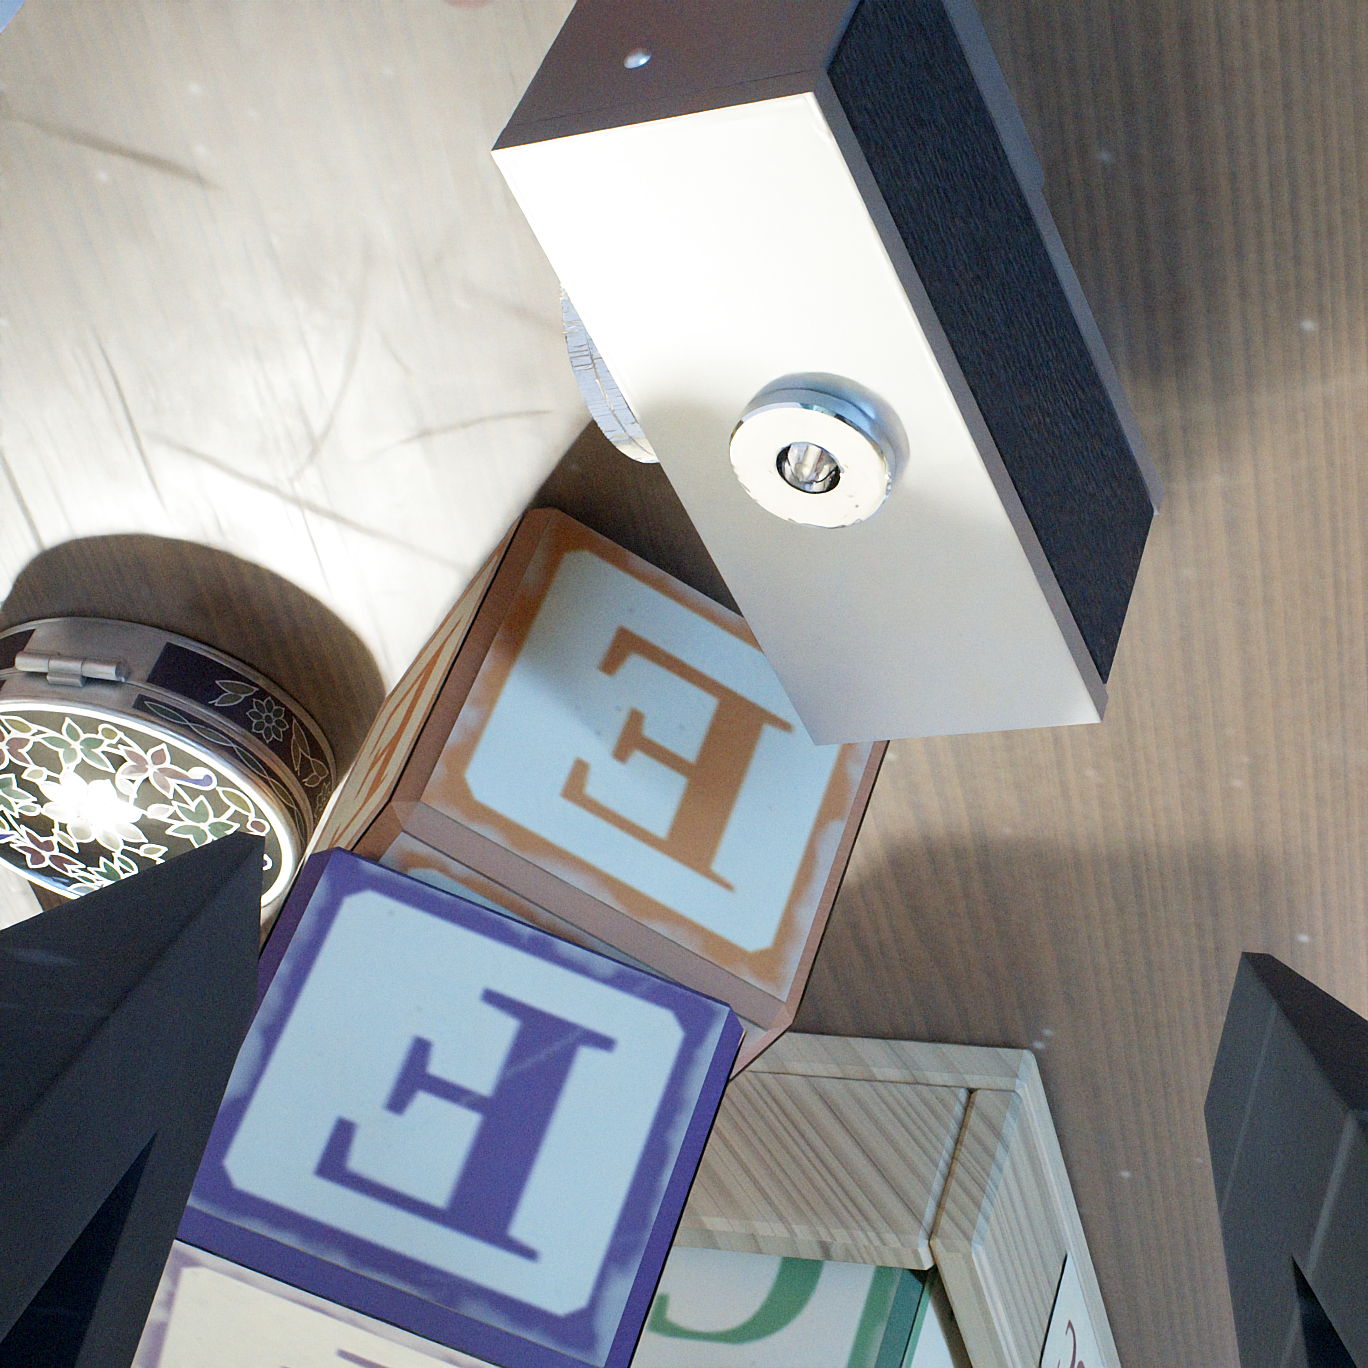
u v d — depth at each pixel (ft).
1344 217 0.813
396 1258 0.811
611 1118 0.859
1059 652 0.791
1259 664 0.947
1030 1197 1.125
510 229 0.882
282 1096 0.827
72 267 0.933
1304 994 0.505
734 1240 1.095
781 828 0.940
